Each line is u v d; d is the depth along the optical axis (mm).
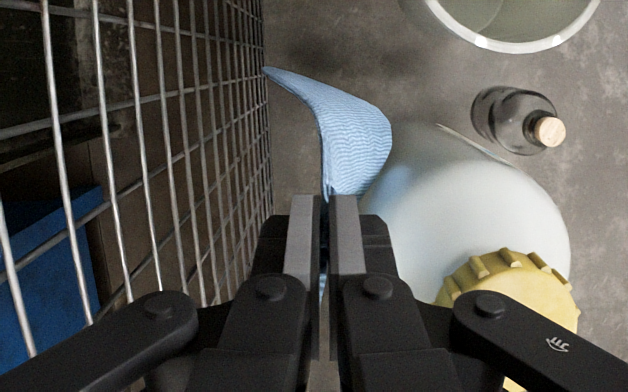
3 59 824
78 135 987
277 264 104
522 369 69
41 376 67
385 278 87
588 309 384
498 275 150
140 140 305
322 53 343
